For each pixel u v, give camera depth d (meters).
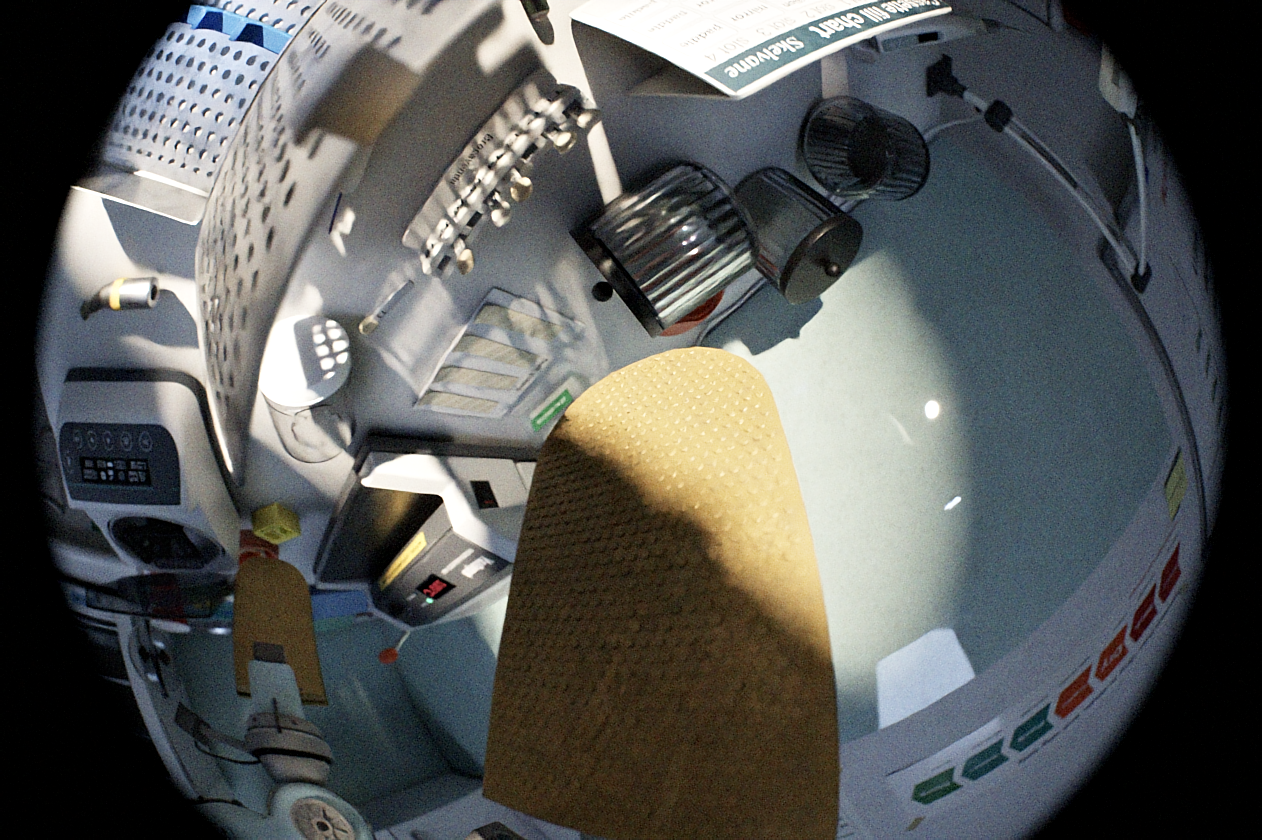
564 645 0.088
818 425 0.405
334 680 0.674
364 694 0.717
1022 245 0.265
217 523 0.176
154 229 0.060
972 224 0.308
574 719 0.072
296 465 0.278
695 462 0.111
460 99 0.141
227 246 0.057
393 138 0.138
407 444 0.326
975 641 0.245
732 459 0.105
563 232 0.257
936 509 0.315
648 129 0.212
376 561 0.445
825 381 0.407
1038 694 0.151
